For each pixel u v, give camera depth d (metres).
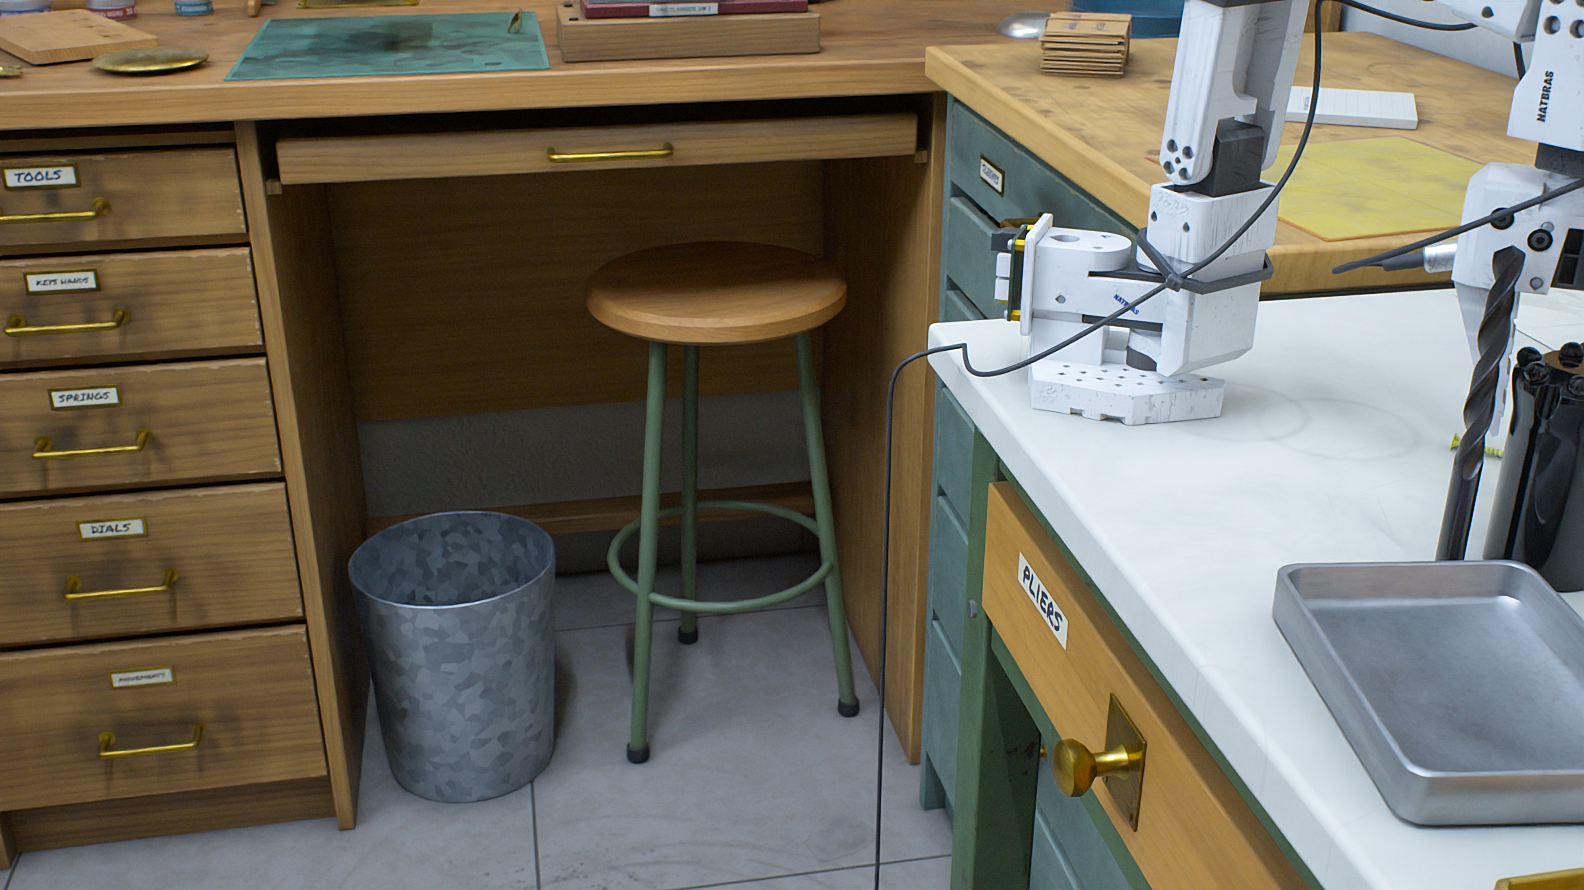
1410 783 0.459
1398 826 0.464
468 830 1.876
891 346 1.915
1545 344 0.834
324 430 1.884
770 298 1.813
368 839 1.861
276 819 1.886
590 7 1.570
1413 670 0.535
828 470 2.370
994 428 0.762
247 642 1.751
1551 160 0.550
